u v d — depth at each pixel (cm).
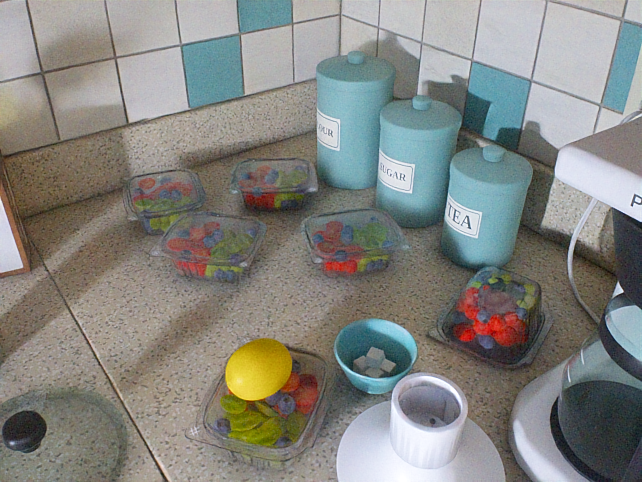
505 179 73.9
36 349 68.6
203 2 94.3
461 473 50.4
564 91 79.2
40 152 88.2
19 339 69.9
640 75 69.3
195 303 75.3
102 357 67.7
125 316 73.3
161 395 63.2
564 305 75.4
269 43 104.8
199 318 73.0
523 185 74.6
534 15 78.7
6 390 63.4
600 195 40.5
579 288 78.2
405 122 81.9
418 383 51.1
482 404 62.4
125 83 92.6
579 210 81.4
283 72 109.4
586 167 40.7
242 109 105.9
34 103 85.8
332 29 111.7
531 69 81.9
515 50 83.0
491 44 85.9
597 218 79.5
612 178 39.3
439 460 48.2
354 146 94.6
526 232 88.9
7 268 78.9
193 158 104.3
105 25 86.9
